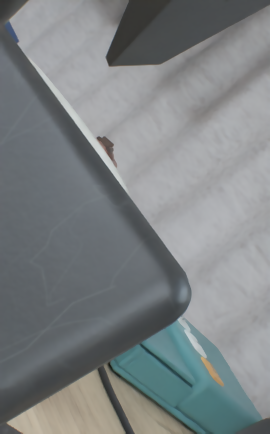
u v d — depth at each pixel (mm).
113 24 1038
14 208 106
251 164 823
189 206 836
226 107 875
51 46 1094
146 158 921
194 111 920
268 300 748
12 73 118
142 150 930
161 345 545
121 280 100
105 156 540
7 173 109
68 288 100
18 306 99
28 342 97
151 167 888
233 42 919
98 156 111
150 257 101
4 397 95
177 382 546
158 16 111
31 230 104
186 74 930
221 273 779
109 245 102
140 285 99
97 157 111
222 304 777
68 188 107
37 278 101
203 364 579
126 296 99
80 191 107
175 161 880
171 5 109
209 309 779
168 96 930
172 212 850
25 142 111
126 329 98
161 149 907
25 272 102
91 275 100
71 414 414
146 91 975
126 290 99
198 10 114
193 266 816
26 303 99
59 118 114
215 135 873
